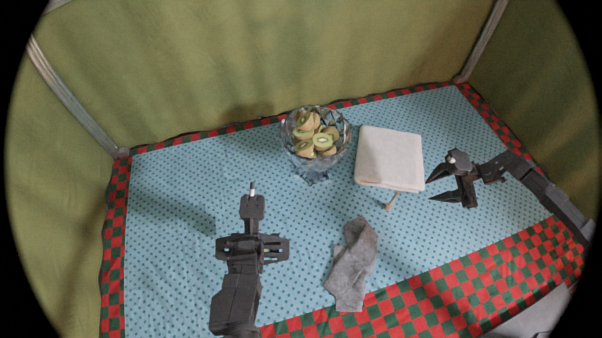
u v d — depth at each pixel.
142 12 0.606
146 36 0.659
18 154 0.483
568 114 0.731
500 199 0.816
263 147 0.945
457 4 0.845
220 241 0.517
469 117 1.023
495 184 0.848
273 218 0.793
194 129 0.985
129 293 0.667
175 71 0.765
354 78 0.999
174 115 0.911
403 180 0.810
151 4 0.595
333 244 0.747
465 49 1.026
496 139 0.959
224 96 0.907
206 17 0.671
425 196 0.828
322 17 0.759
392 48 0.927
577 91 0.676
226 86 0.873
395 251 0.733
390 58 0.963
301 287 0.683
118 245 0.743
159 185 0.860
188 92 0.836
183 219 0.792
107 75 0.700
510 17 0.851
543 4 0.702
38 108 0.579
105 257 0.721
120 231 0.769
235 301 0.356
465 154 0.552
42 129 0.593
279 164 0.903
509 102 0.963
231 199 0.830
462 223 0.774
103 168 0.847
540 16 0.733
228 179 0.871
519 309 0.626
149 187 0.856
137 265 0.711
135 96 0.787
